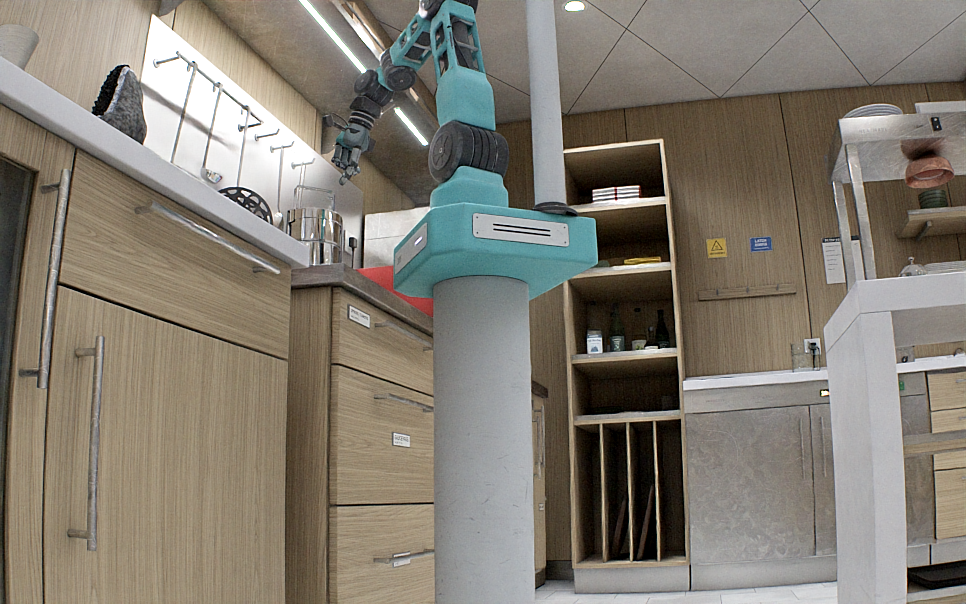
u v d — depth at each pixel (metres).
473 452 1.305
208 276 1.226
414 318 2.002
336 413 1.588
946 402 3.101
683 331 4.164
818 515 3.169
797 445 3.266
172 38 2.089
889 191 3.991
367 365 1.748
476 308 1.361
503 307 1.370
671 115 4.453
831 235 4.039
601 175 4.186
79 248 0.945
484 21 3.678
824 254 4.026
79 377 0.927
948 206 3.870
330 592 1.506
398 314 1.915
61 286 0.910
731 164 4.288
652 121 4.478
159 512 1.050
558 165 1.339
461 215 1.254
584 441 3.908
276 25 2.396
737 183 4.255
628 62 4.039
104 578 0.921
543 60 1.384
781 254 4.099
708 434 3.391
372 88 1.816
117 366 1.000
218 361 1.233
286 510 1.560
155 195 1.107
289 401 1.612
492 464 1.299
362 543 1.636
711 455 3.367
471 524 1.277
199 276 1.202
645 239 4.267
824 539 3.137
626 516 3.670
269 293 1.406
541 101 1.366
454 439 1.323
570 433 3.589
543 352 4.358
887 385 1.734
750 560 3.211
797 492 3.220
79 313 0.937
